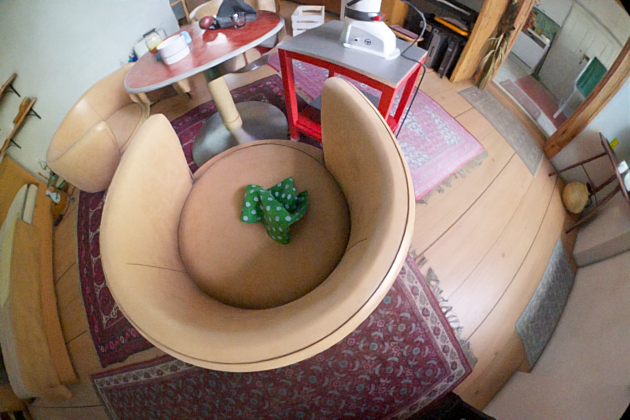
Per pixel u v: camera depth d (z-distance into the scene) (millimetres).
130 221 365
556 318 649
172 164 524
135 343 748
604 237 465
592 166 671
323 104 501
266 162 628
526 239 908
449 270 887
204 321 285
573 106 1493
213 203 579
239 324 284
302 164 622
